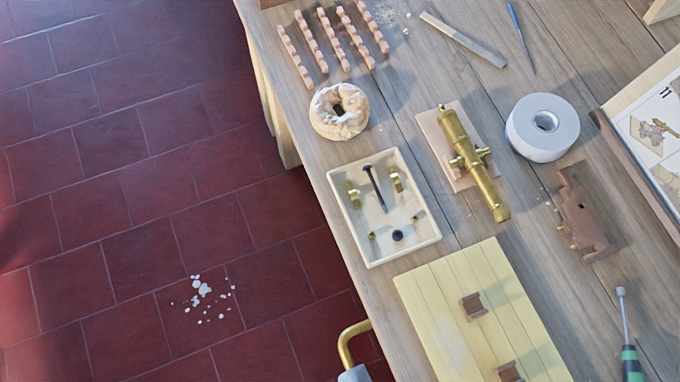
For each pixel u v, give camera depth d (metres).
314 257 1.593
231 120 1.769
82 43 1.882
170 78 1.830
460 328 0.716
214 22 1.923
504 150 0.832
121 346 1.491
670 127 0.759
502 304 0.728
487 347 0.707
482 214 0.791
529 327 0.717
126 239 1.609
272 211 1.648
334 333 1.509
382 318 0.732
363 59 0.899
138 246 1.601
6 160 1.706
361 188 0.801
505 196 0.802
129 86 1.816
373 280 0.752
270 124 1.677
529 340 0.710
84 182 1.679
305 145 0.832
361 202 0.792
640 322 0.733
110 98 1.797
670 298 0.746
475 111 0.858
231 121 1.768
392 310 0.736
